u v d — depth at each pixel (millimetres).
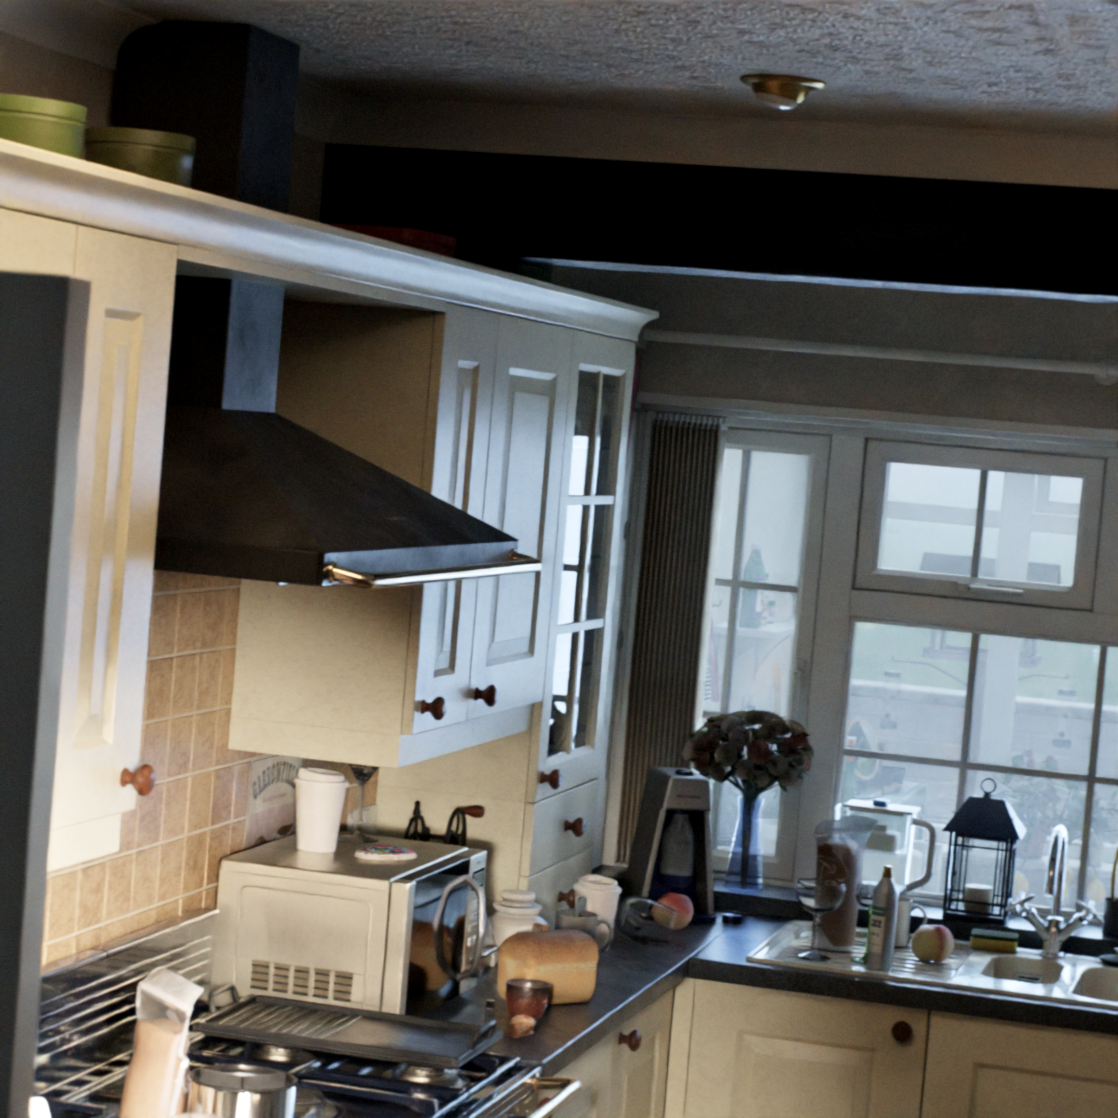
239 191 4047
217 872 4768
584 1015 4931
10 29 3766
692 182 4785
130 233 3419
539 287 5028
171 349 4071
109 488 3431
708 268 4796
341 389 4685
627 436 5887
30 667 2035
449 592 4798
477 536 4345
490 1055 4530
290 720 4727
